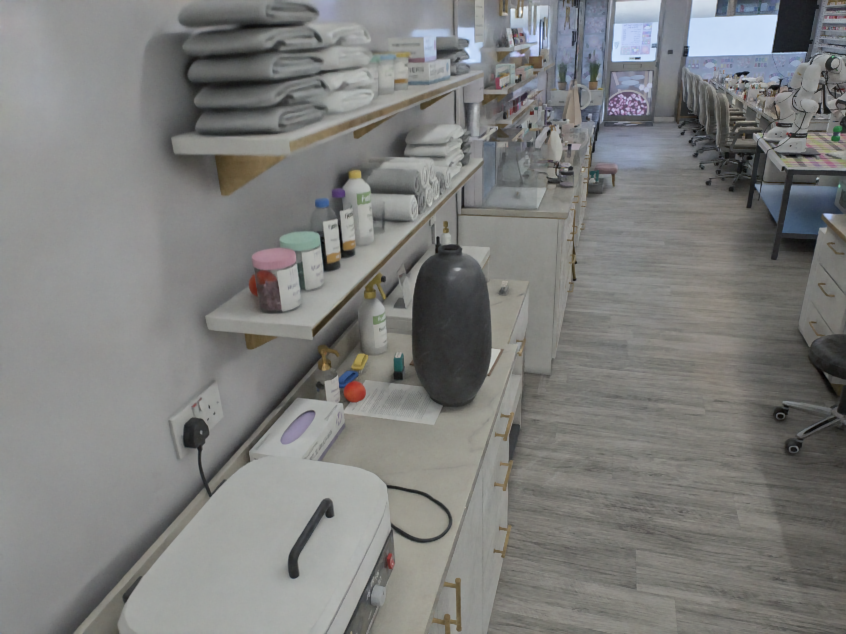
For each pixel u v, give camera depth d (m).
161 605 0.833
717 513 2.440
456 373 1.522
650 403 3.160
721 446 2.820
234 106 1.050
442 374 1.527
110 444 1.021
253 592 0.842
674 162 8.474
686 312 4.124
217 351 1.289
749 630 1.969
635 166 8.337
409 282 2.332
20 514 0.868
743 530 2.354
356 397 1.621
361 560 0.921
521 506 2.518
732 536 2.329
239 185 1.208
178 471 1.196
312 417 1.481
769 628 1.973
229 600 0.832
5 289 0.819
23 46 0.817
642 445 2.849
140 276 1.057
